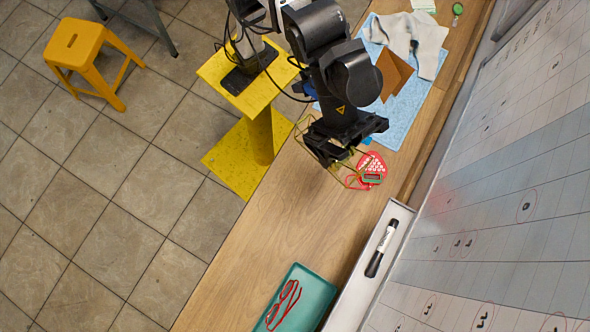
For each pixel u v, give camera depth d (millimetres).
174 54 2077
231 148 1945
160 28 1821
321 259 856
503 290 292
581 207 247
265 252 859
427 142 888
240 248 861
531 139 382
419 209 651
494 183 420
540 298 241
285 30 468
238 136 1965
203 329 808
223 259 853
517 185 363
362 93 433
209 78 1005
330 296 826
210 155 1933
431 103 975
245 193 1876
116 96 1907
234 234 870
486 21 976
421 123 958
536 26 531
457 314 343
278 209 889
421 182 812
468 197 475
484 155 496
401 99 973
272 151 1755
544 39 475
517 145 409
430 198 634
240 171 1910
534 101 419
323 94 503
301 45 454
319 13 441
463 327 319
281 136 1968
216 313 819
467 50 987
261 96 991
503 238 337
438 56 1014
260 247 862
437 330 362
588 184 251
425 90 982
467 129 634
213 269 847
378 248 638
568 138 309
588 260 213
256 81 1004
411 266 543
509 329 256
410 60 1008
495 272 319
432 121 960
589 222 231
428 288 442
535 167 345
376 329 534
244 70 969
